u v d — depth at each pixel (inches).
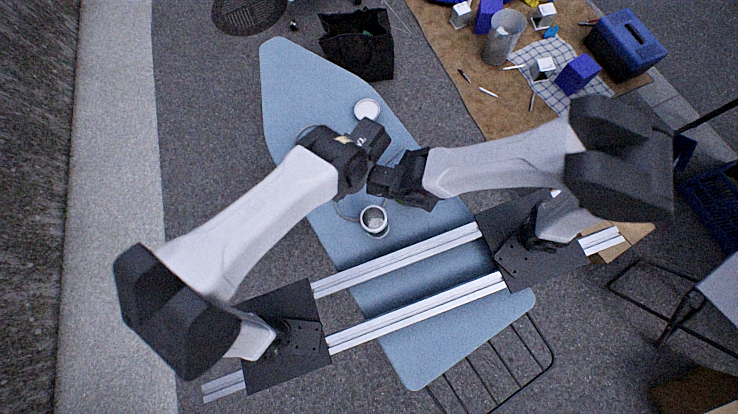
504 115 68.34
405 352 24.82
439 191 15.35
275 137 31.78
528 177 11.54
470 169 13.16
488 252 26.64
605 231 24.86
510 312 25.08
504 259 24.24
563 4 76.17
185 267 9.03
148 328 9.97
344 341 24.21
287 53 34.95
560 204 15.33
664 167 9.93
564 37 73.25
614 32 64.34
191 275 8.92
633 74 65.70
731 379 45.93
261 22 82.50
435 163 15.05
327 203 29.16
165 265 9.28
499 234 25.23
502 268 24.42
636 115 10.04
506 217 25.60
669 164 10.05
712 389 45.40
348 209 28.82
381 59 66.06
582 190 9.80
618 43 64.10
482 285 24.64
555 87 69.38
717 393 44.27
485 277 24.54
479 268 26.30
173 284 10.13
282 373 23.41
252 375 23.54
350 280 25.31
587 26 73.67
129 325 10.39
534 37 73.93
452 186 14.73
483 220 25.68
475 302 25.52
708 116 49.33
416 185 15.58
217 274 9.17
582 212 13.55
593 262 51.47
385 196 19.89
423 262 26.82
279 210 10.93
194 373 10.19
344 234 28.13
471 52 74.07
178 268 8.98
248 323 14.75
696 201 57.86
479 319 25.11
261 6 84.26
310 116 32.20
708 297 38.63
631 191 9.27
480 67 72.61
